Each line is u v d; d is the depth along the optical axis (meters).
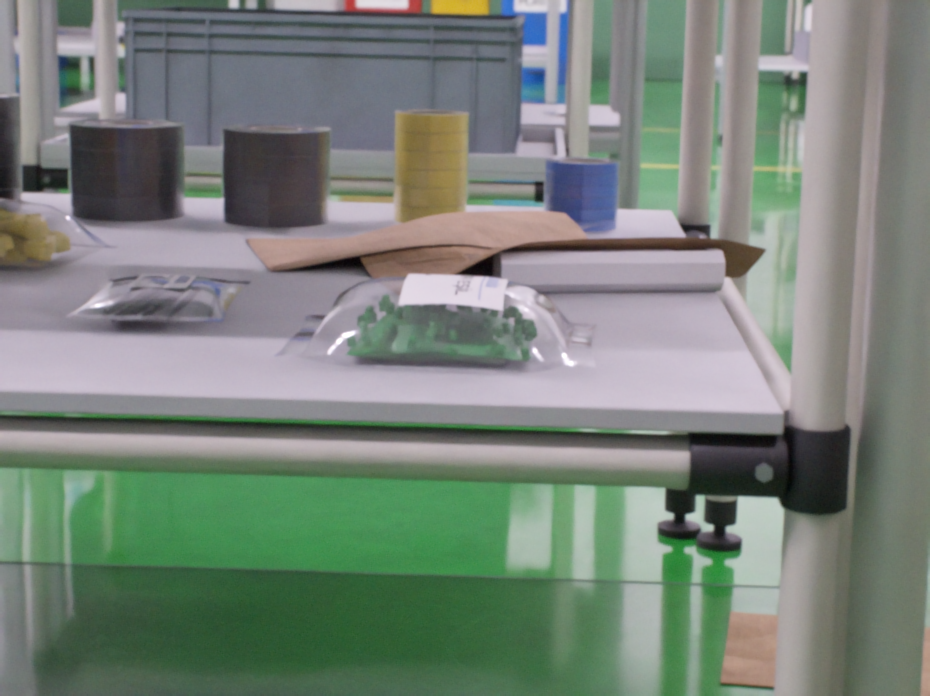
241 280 1.334
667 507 1.820
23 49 2.903
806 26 9.532
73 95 7.700
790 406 0.977
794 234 4.003
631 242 1.318
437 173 1.641
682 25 9.836
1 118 1.654
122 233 1.553
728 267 1.362
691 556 1.759
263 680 1.429
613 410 0.968
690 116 1.748
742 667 1.475
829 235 0.949
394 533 1.809
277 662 1.467
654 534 1.825
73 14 9.936
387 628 1.548
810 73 0.945
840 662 1.110
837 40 0.932
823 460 0.967
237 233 1.569
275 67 2.981
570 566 1.720
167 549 1.744
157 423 0.987
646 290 1.322
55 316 1.181
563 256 1.304
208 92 2.991
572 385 1.016
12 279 1.315
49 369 1.027
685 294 1.317
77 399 0.977
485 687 1.425
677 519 1.824
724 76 6.240
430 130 1.634
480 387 1.006
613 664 1.479
